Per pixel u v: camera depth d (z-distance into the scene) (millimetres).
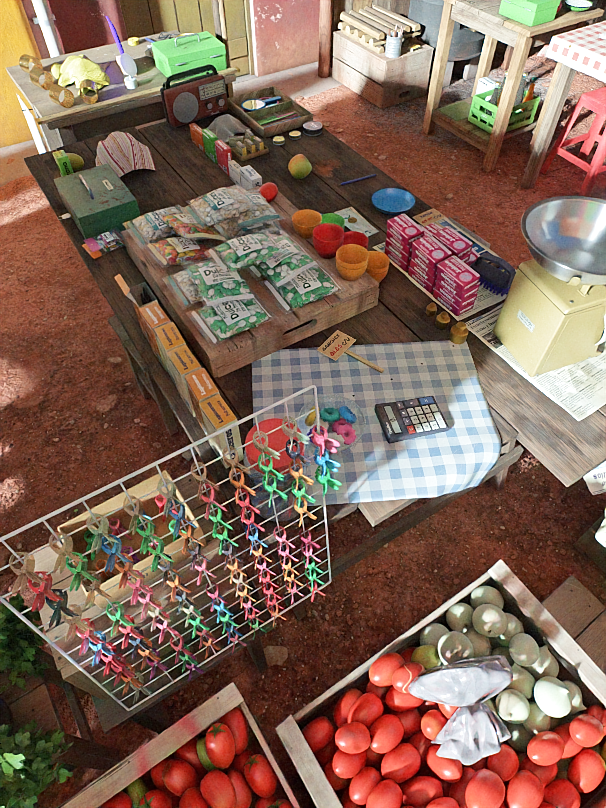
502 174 3142
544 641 1215
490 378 1290
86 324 2411
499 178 3117
